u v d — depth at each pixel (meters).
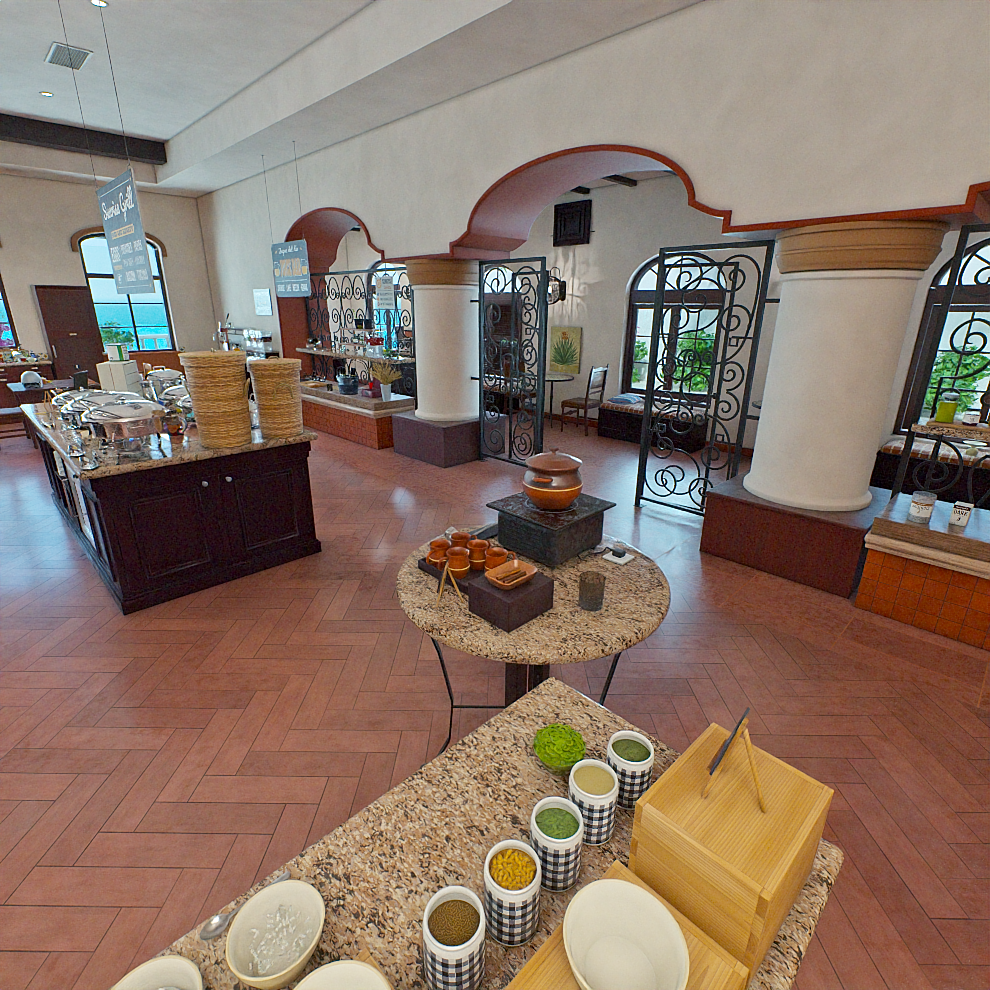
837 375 3.374
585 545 1.971
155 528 3.280
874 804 2.045
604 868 0.873
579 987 0.570
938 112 2.754
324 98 5.021
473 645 1.493
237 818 1.977
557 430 8.110
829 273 3.244
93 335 8.828
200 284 10.167
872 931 1.630
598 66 3.957
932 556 2.995
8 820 1.966
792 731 2.394
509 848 0.807
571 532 1.886
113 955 1.561
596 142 4.101
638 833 0.805
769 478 3.806
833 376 3.384
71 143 7.349
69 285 8.853
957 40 2.650
